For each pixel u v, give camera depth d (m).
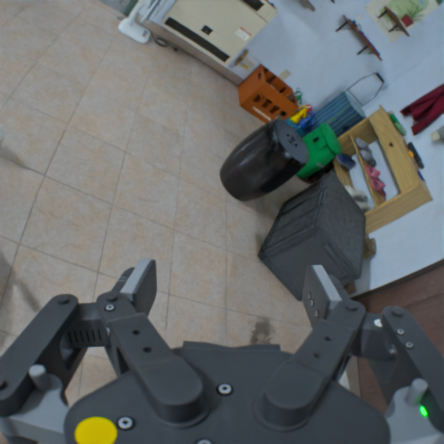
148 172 1.518
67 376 0.095
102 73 1.648
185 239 1.463
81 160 1.304
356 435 0.055
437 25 1.917
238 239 1.688
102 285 1.106
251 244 1.734
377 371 0.098
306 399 0.060
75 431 0.057
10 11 1.408
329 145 2.203
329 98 2.685
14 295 0.883
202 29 2.135
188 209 1.566
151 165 1.552
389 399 0.083
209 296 1.386
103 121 1.488
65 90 1.422
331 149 2.200
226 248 1.602
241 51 2.371
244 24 2.024
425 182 1.892
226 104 2.330
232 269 1.555
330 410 0.064
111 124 1.512
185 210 1.551
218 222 1.655
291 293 1.730
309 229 1.475
